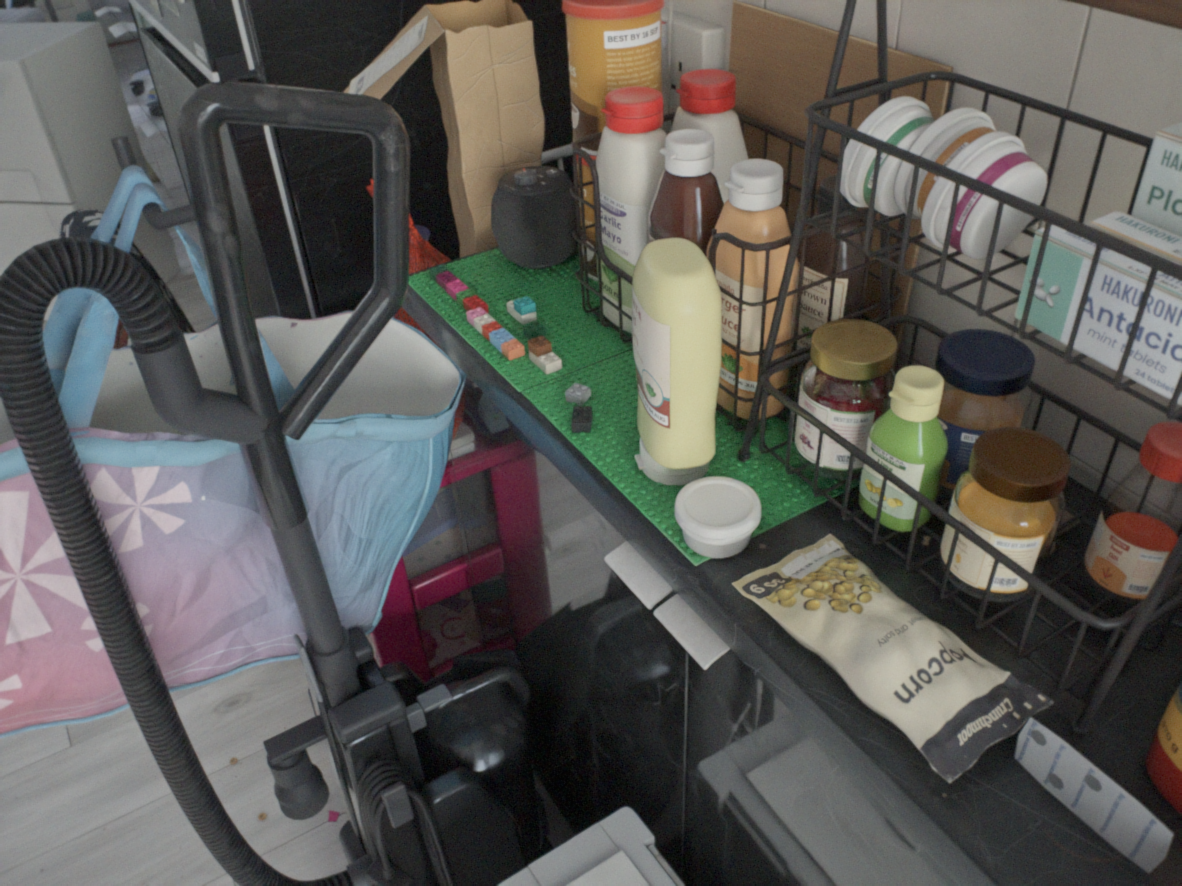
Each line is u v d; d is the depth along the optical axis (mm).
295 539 819
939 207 554
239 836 934
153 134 2836
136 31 2522
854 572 619
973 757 525
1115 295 466
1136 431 677
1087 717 545
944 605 639
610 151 821
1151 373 464
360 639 998
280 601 923
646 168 805
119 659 760
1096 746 549
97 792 1601
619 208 833
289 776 1019
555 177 998
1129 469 693
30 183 2570
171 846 1518
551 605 1049
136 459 747
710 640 688
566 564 958
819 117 576
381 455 879
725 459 767
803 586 616
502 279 1014
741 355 758
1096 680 543
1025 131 666
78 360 709
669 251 659
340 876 1060
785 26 815
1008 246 715
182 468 764
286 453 775
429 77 1401
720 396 803
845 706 581
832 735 588
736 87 895
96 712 884
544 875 882
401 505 936
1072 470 733
